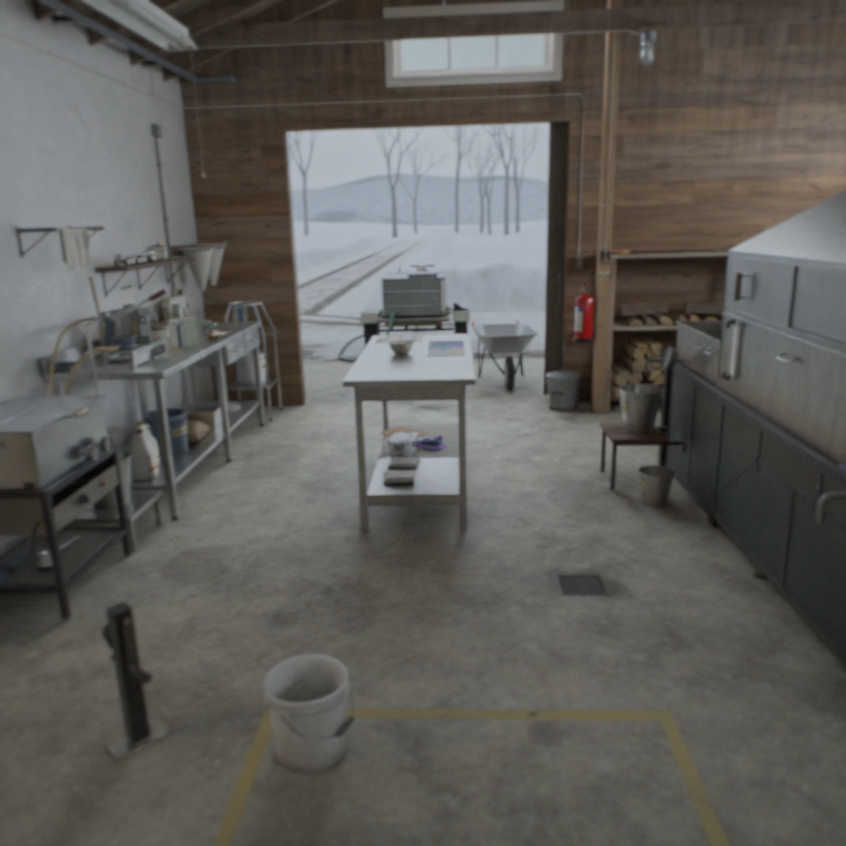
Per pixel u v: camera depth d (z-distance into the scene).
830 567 2.694
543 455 5.211
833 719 2.436
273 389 6.808
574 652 2.846
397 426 5.231
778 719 2.442
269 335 6.672
